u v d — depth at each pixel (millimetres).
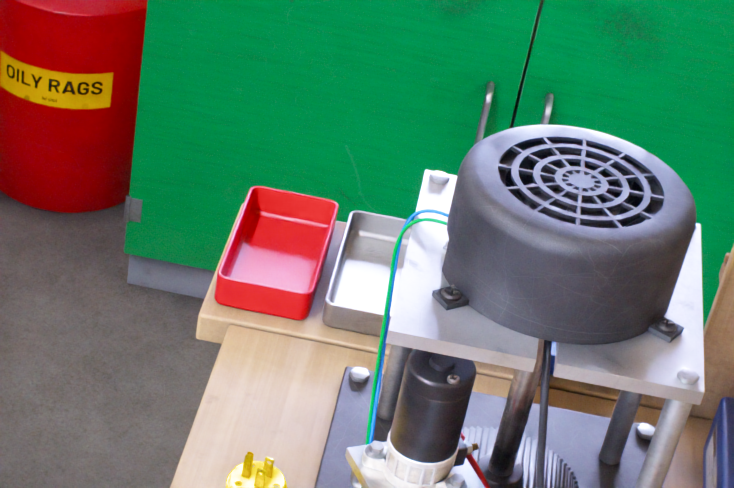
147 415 2564
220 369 1292
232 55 2480
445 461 1068
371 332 1350
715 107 2423
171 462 2488
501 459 1155
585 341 1013
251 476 1132
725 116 2429
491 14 2387
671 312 1055
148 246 2700
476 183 1011
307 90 2497
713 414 1332
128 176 2976
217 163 2592
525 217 987
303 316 1352
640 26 2366
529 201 1052
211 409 1254
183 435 2540
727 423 1229
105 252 2883
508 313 1011
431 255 1067
